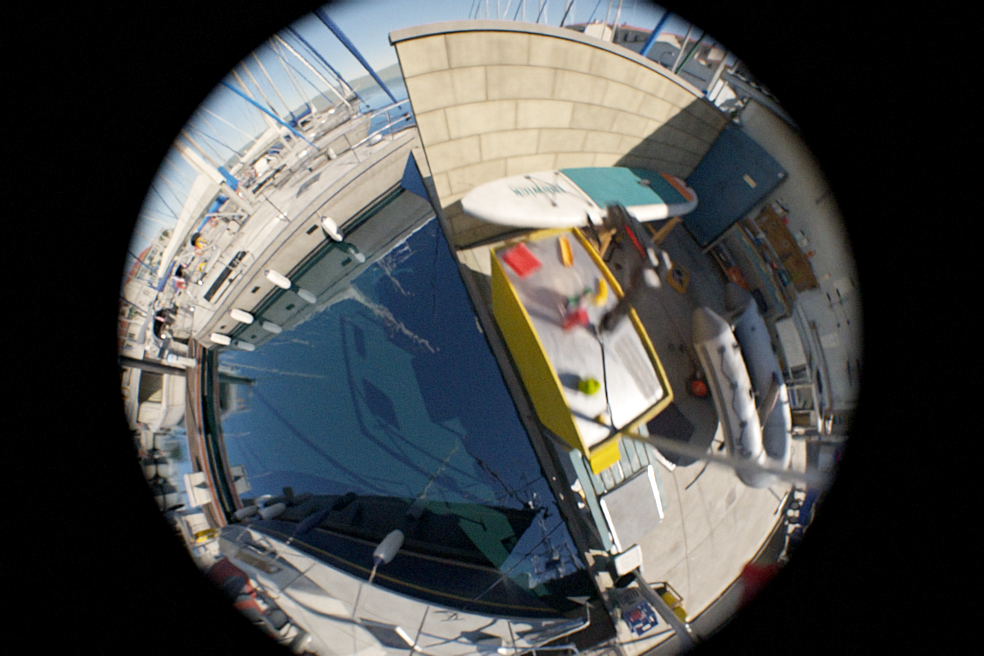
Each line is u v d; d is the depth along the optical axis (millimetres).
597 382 670
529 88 665
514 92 685
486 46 373
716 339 972
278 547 848
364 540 1682
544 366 820
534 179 1198
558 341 807
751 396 739
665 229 1550
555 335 815
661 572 856
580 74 554
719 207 1423
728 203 1255
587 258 924
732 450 810
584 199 1144
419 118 713
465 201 1057
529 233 2113
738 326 1172
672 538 1016
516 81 611
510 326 1228
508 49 401
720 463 244
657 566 908
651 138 1069
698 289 1871
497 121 877
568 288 875
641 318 1779
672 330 1726
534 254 935
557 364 780
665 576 814
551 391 855
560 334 815
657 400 709
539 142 1107
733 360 869
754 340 995
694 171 1478
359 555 1239
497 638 547
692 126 806
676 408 1475
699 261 2013
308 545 1056
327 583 755
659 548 1003
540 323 832
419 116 701
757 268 1180
